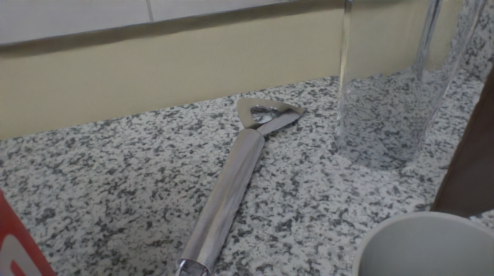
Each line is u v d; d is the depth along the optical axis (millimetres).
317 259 233
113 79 320
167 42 314
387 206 261
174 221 256
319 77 381
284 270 228
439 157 293
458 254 189
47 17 268
